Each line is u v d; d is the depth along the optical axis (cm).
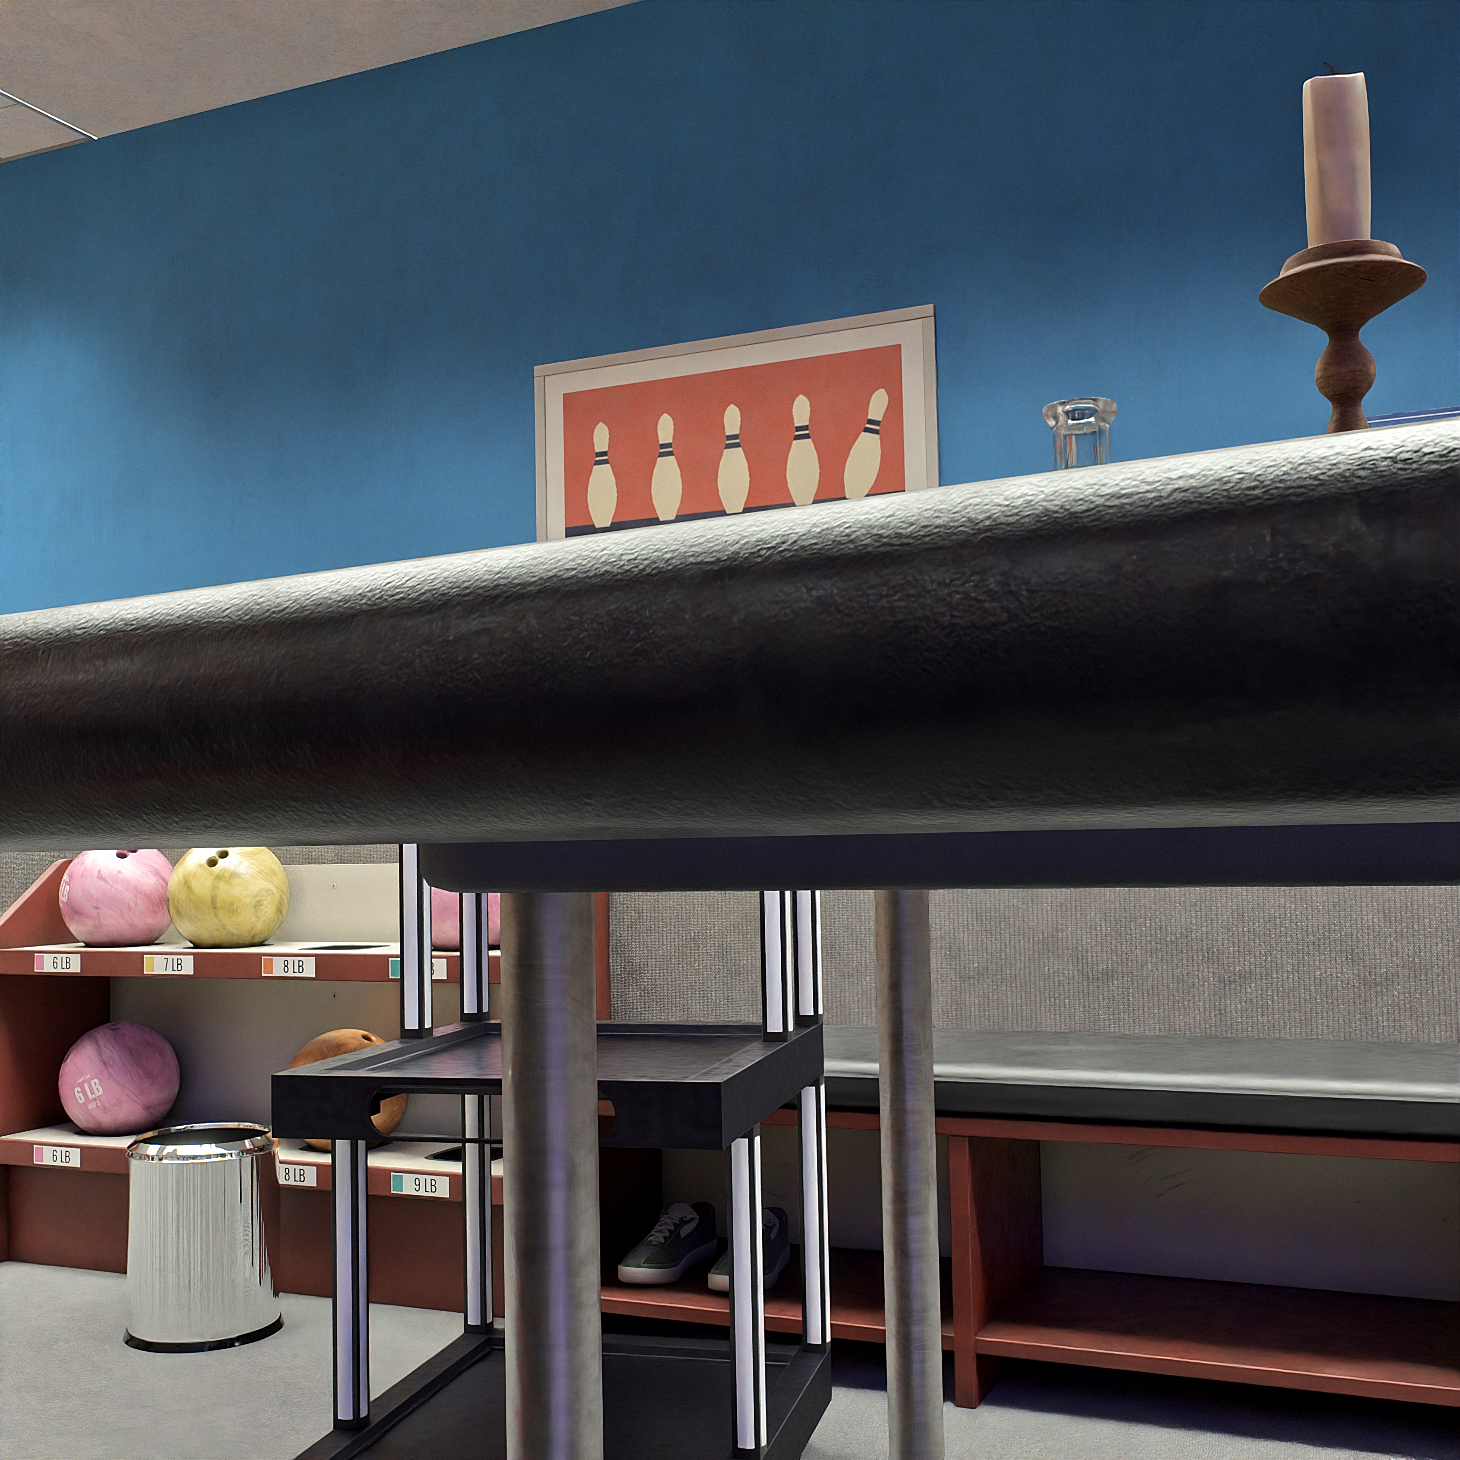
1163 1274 247.7
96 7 455.6
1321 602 12.2
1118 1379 229.8
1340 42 381.7
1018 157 411.9
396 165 489.8
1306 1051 225.9
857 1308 234.4
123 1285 290.4
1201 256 392.4
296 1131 171.6
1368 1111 199.5
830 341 429.6
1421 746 12.2
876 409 423.5
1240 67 390.7
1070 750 13.5
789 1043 191.3
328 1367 242.3
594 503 456.2
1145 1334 219.5
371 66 493.5
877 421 423.3
